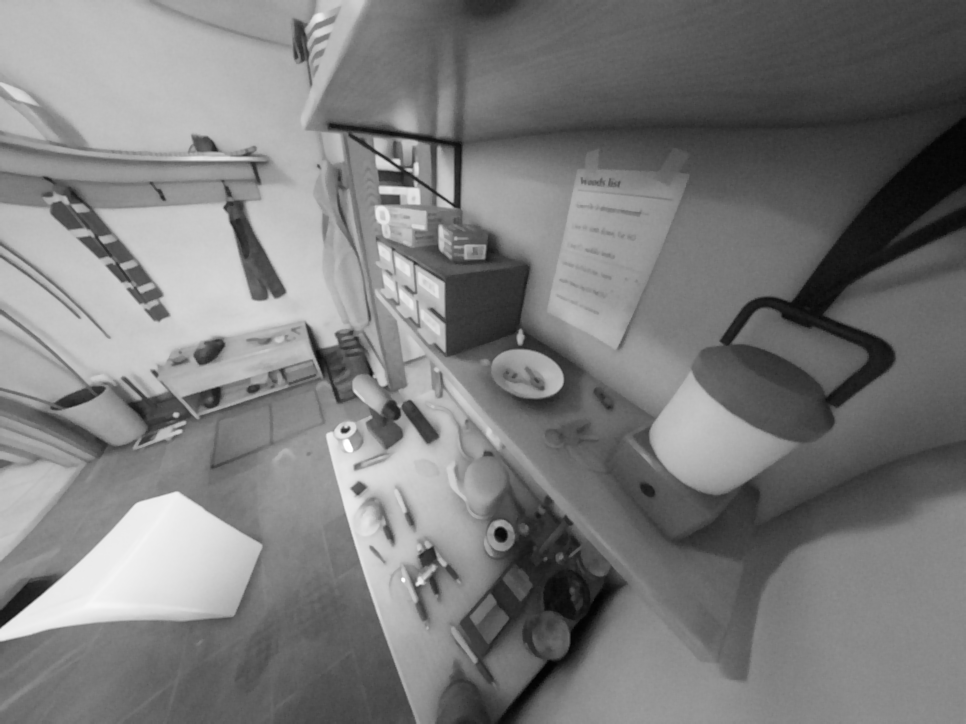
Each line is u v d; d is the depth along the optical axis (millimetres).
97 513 1094
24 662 758
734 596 158
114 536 656
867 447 160
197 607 745
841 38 80
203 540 810
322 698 743
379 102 235
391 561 502
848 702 103
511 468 718
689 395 171
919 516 123
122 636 795
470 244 363
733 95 126
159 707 692
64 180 1010
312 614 939
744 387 133
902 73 93
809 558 157
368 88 197
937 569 108
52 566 928
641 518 209
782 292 183
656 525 199
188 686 725
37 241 1054
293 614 928
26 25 859
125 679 728
